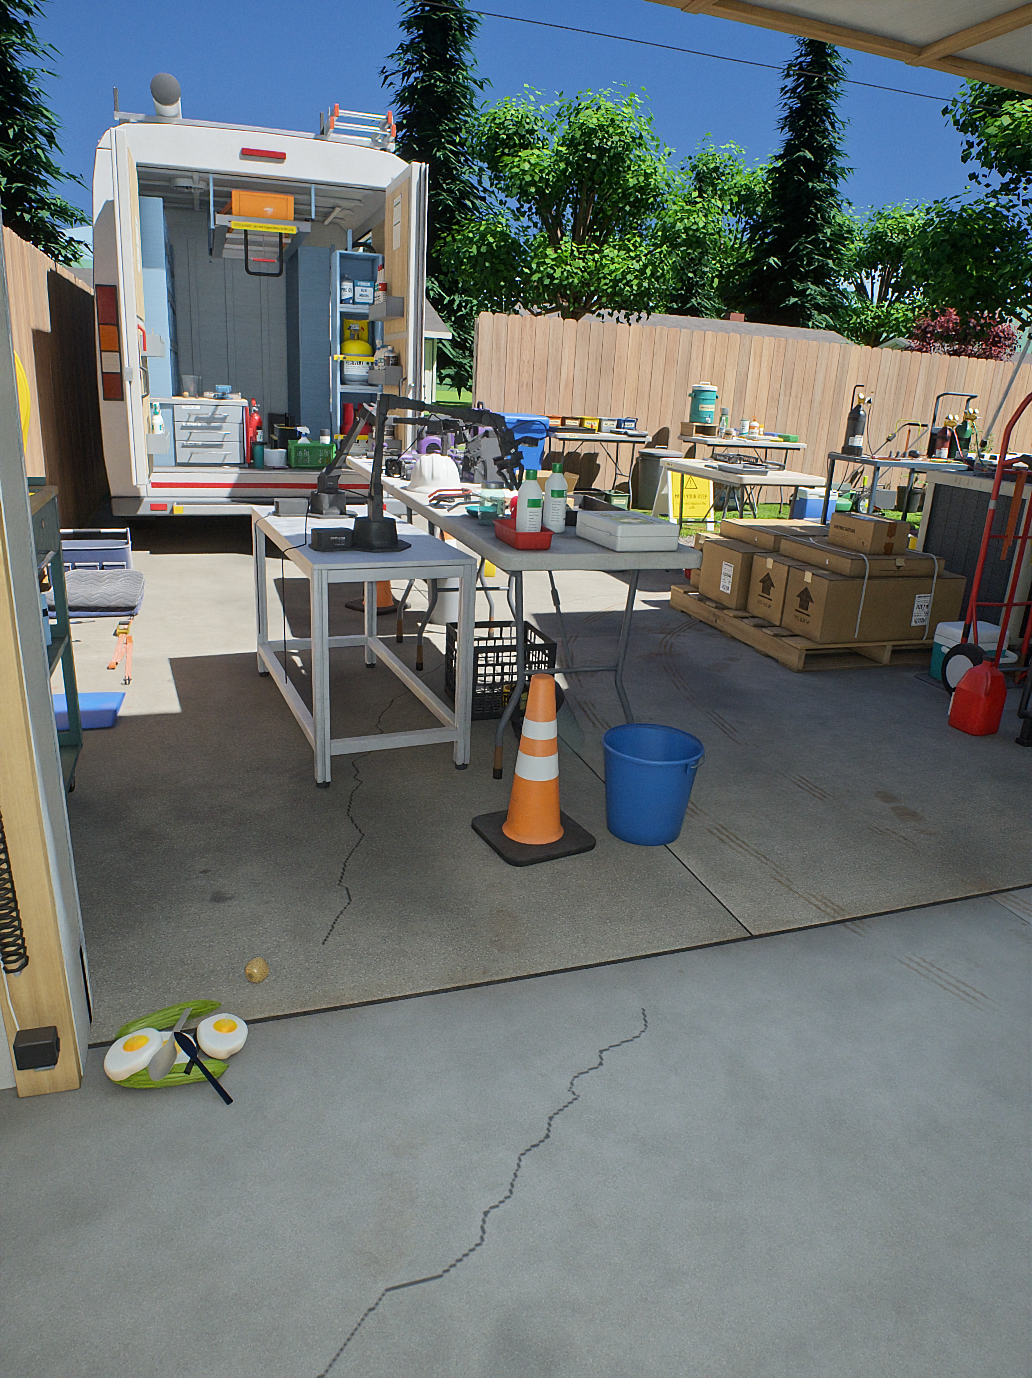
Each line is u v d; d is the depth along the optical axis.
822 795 2.776
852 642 4.064
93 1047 1.584
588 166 21.157
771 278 46.394
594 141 20.341
